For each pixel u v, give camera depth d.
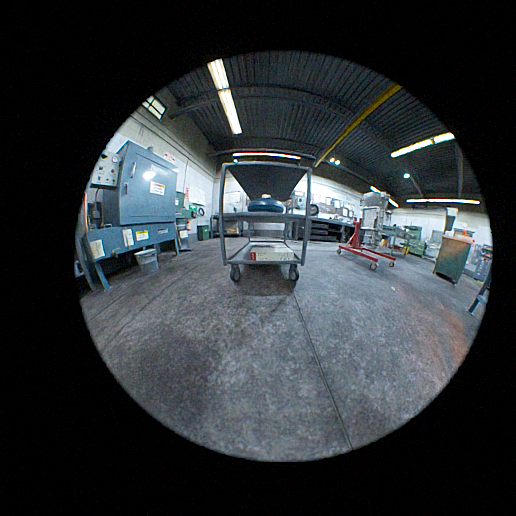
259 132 1.730
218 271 0.818
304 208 3.899
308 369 0.190
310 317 0.422
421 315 0.216
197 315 0.336
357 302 0.494
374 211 1.060
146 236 0.544
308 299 0.556
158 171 0.419
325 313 0.441
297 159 0.394
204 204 2.704
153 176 0.385
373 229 1.112
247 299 0.525
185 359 0.134
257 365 0.199
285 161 0.486
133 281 0.302
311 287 0.683
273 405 0.081
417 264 1.283
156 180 0.454
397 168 1.616
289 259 0.754
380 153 1.470
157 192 0.542
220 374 0.140
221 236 0.553
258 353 0.243
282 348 0.271
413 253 3.044
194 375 0.101
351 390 0.091
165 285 0.450
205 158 1.895
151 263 0.524
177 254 1.158
